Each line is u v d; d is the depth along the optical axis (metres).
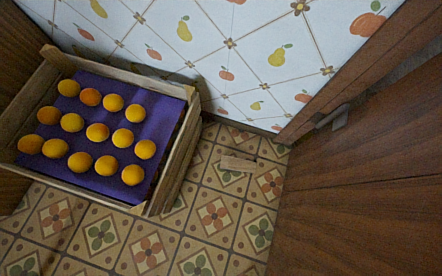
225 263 0.526
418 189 0.190
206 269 0.520
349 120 0.347
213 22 0.302
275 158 0.629
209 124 0.662
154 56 0.434
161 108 0.476
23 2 0.405
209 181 0.598
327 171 0.365
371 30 0.240
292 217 0.454
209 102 0.556
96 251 0.526
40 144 0.413
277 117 0.511
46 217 0.550
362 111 0.317
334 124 0.388
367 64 0.274
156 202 0.375
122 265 0.517
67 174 0.416
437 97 0.200
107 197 0.407
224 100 0.517
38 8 0.408
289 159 0.610
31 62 0.477
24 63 0.464
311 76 0.341
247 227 0.558
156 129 0.457
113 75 0.484
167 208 0.500
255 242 0.546
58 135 0.445
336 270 0.263
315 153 0.440
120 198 0.404
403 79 0.253
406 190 0.201
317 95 0.368
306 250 0.351
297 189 0.476
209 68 0.411
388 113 0.260
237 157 0.626
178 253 0.531
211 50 0.360
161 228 0.550
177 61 0.424
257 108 0.501
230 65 0.382
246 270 0.523
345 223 0.274
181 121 0.514
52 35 0.490
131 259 0.522
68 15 0.398
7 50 0.425
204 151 0.630
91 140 0.421
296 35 0.278
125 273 0.511
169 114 0.471
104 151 0.436
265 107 0.484
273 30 0.282
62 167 0.421
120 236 0.540
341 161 0.331
